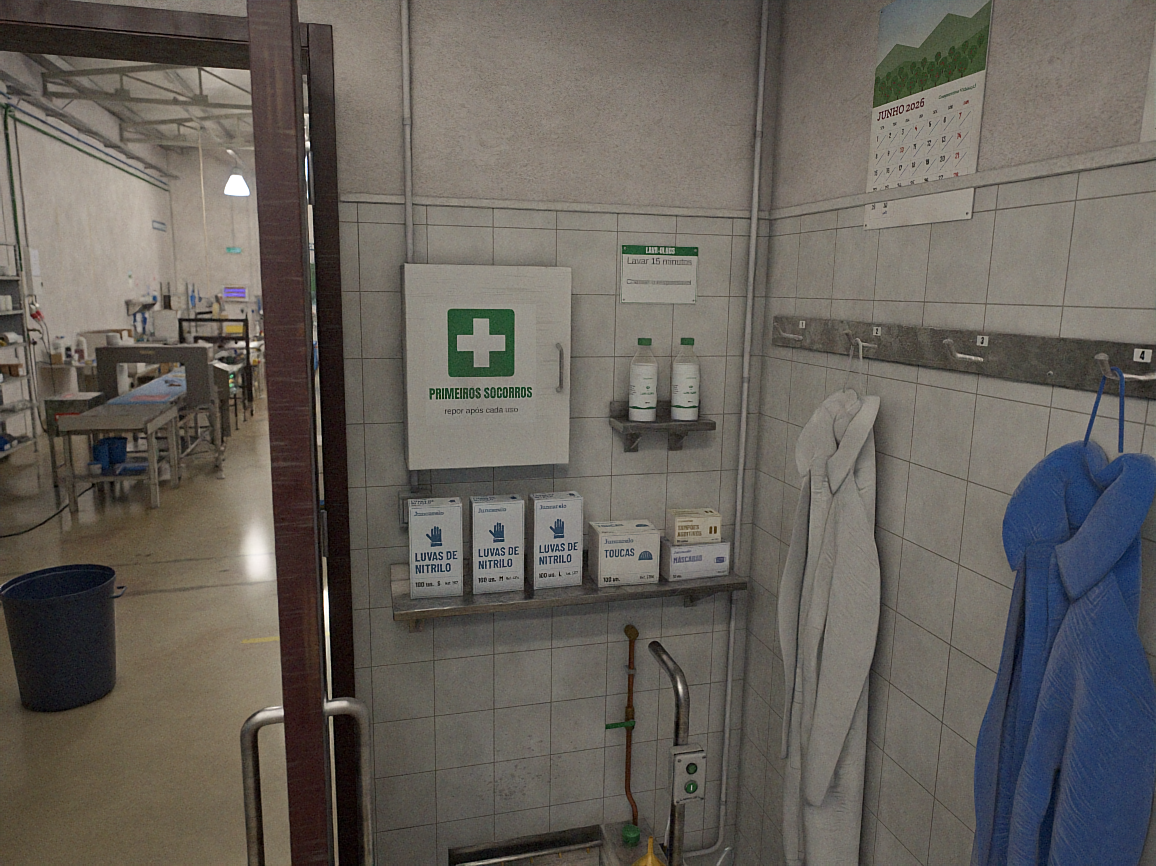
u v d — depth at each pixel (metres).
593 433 1.959
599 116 1.829
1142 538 1.047
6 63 9.085
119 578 4.878
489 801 2.060
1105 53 1.079
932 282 1.420
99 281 12.061
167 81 11.663
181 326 10.373
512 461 1.759
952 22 1.349
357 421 1.809
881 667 1.595
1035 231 1.200
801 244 1.840
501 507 1.788
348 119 1.695
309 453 0.910
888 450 1.554
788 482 1.928
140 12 1.561
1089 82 1.104
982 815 1.143
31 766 2.982
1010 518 1.112
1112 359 1.073
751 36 1.888
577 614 2.032
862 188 1.610
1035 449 1.211
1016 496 1.115
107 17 1.549
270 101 0.837
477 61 1.741
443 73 1.728
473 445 1.730
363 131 1.707
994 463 1.291
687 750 1.643
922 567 1.468
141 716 3.336
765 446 2.035
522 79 1.772
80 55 1.713
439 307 1.660
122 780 2.907
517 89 1.773
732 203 1.948
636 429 1.868
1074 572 1.042
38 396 9.401
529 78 1.776
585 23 1.786
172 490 6.951
